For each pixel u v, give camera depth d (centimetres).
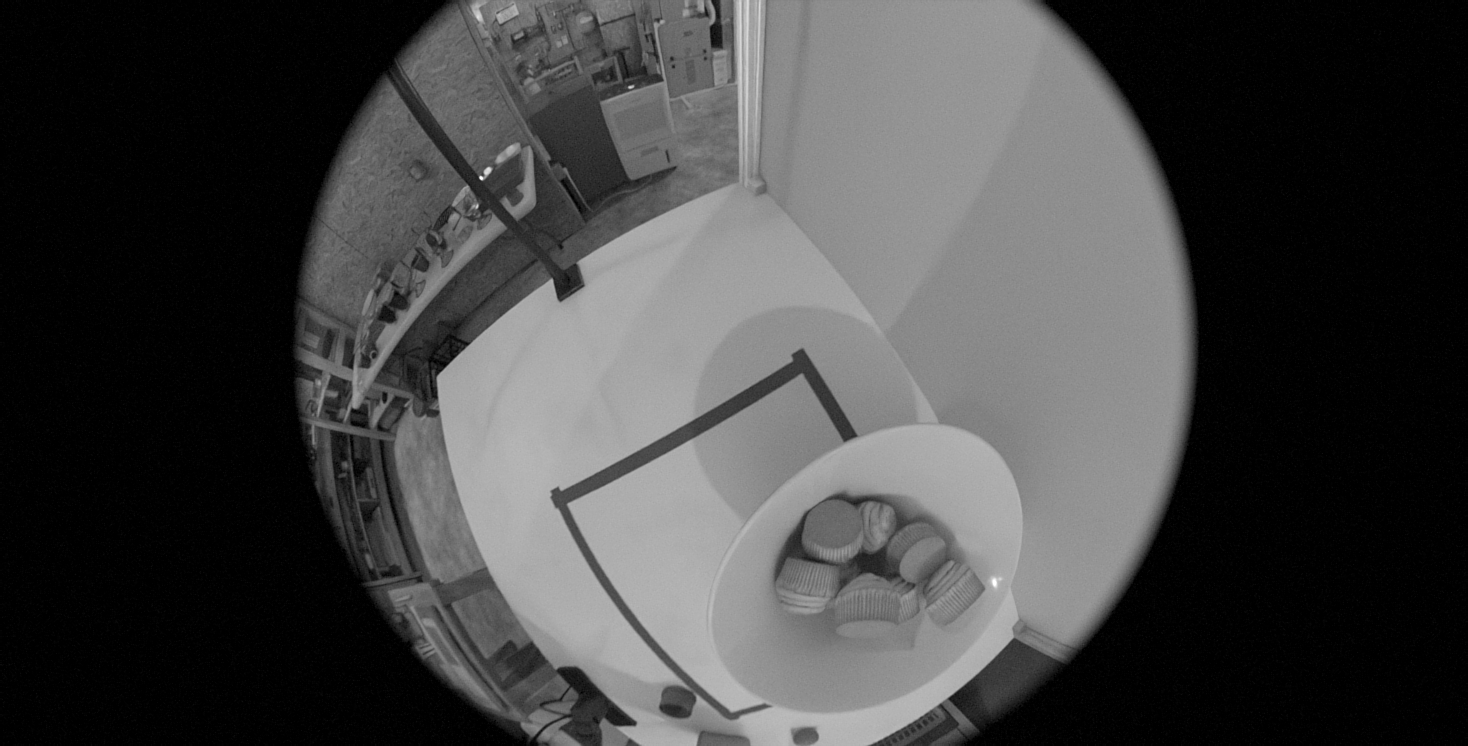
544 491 33.8
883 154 23.8
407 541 74.5
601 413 38.3
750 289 44.6
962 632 11.8
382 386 74.8
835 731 15.9
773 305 43.7
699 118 200.8
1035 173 10.6
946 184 19.3
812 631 18.3
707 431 37.8
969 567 15.0
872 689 10.6
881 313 40.4
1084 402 12.6
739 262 46.3
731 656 12.6
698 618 28.3
